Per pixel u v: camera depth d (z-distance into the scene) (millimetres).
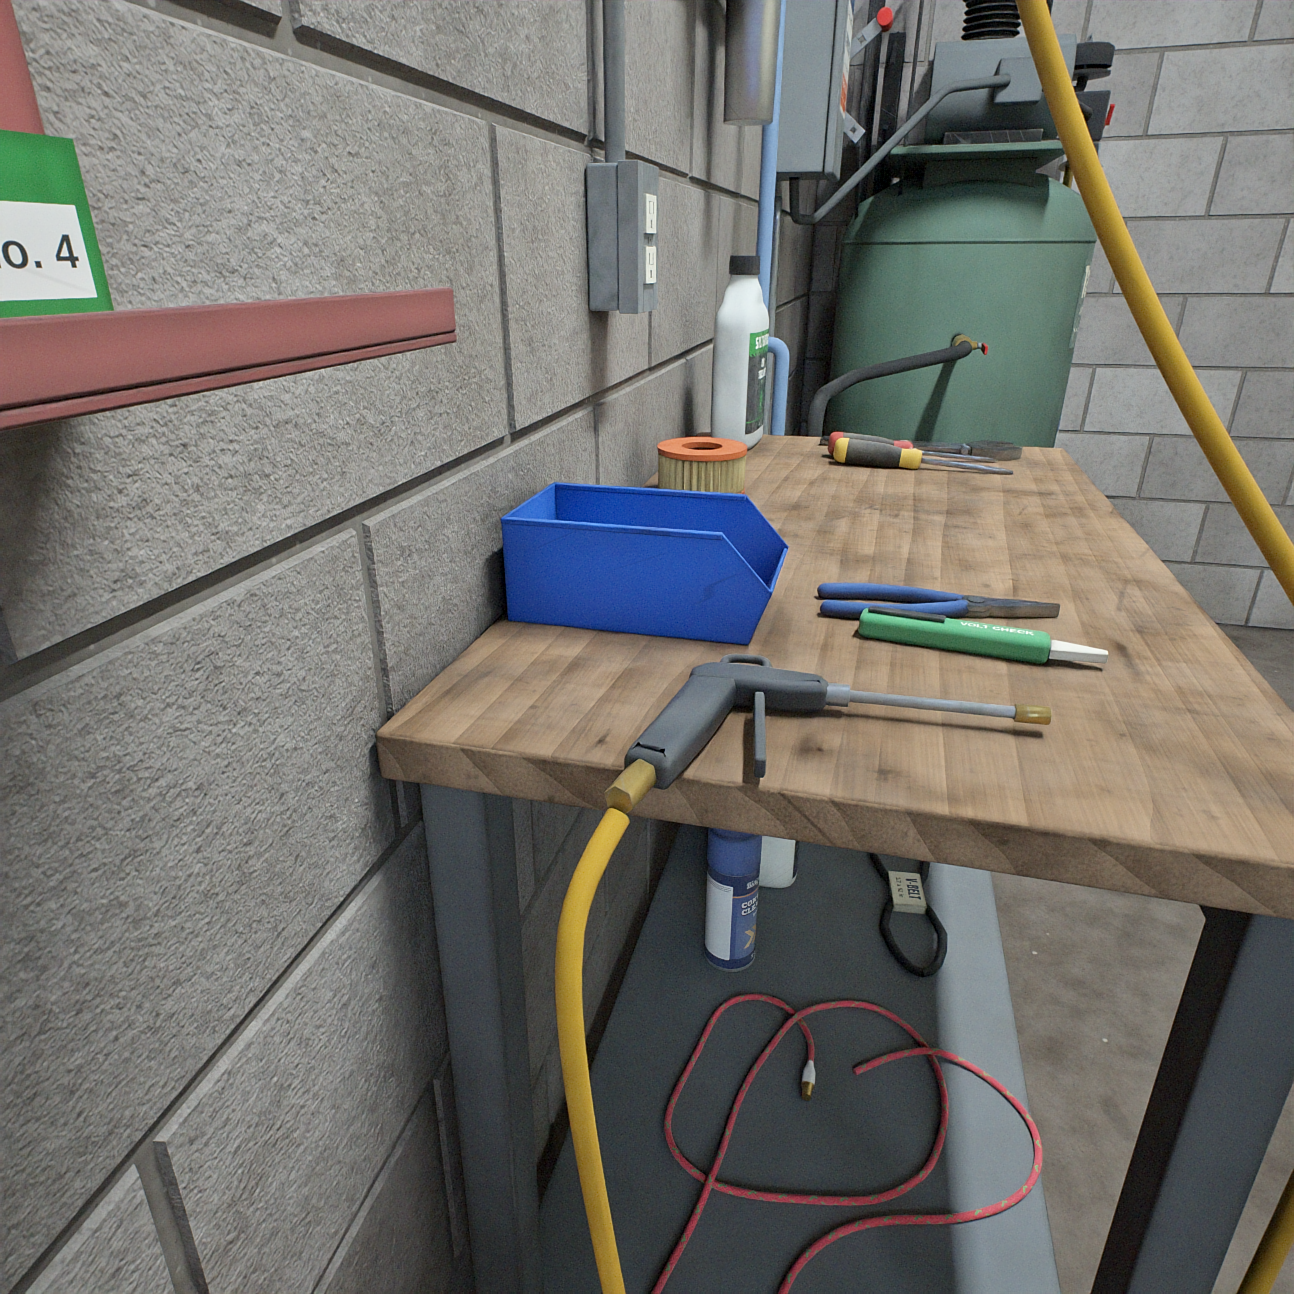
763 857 1218
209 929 377
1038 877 416
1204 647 591
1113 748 471
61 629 292
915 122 1821
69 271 213
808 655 577
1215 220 2539
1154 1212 490
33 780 287
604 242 741
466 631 594
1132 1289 515
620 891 1122
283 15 371
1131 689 534
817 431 1685
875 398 2233
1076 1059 1370
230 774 378
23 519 275
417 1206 615
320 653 432
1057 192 2032
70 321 137
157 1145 365
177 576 338
